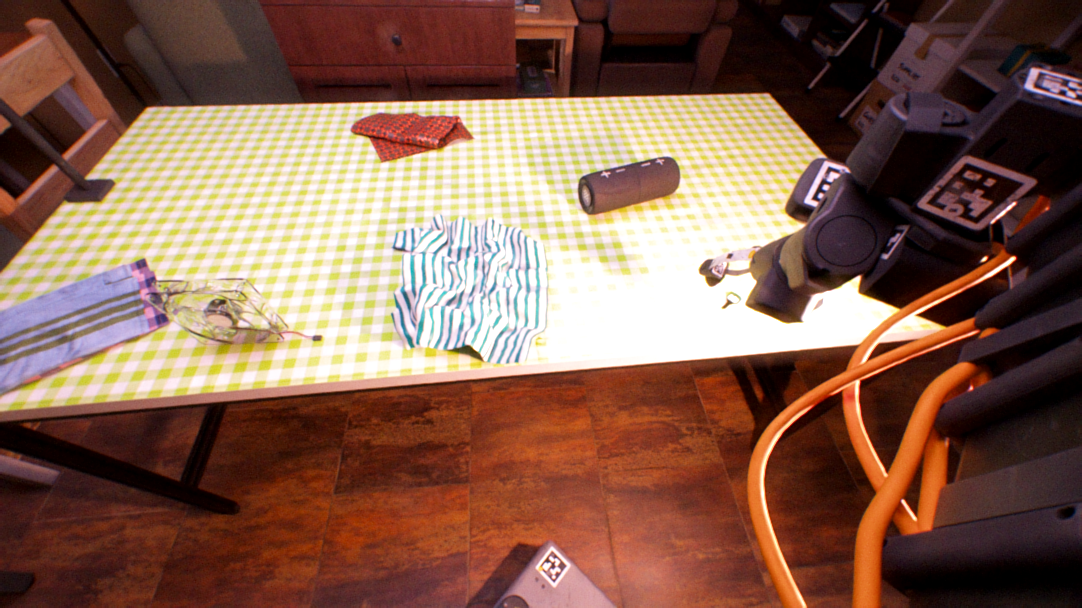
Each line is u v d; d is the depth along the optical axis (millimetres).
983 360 144
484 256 658
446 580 1058
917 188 221
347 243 738
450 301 635
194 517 1123
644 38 2147
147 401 560
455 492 1184
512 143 947
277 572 1055
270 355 597
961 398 135
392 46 1267
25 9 1589
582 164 908
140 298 642
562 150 938
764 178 901
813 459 1279
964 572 94
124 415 1284
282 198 804
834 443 1312
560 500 1182
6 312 621
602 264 729
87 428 1256
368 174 859
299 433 1270
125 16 2015
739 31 3349
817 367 1478
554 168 895
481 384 1390
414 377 595
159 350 596
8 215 787
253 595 1025
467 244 711
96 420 1272
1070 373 106
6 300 638
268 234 744
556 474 1224
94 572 1042
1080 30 1765
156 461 1206
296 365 589
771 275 319
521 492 1191
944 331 173
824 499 1209
